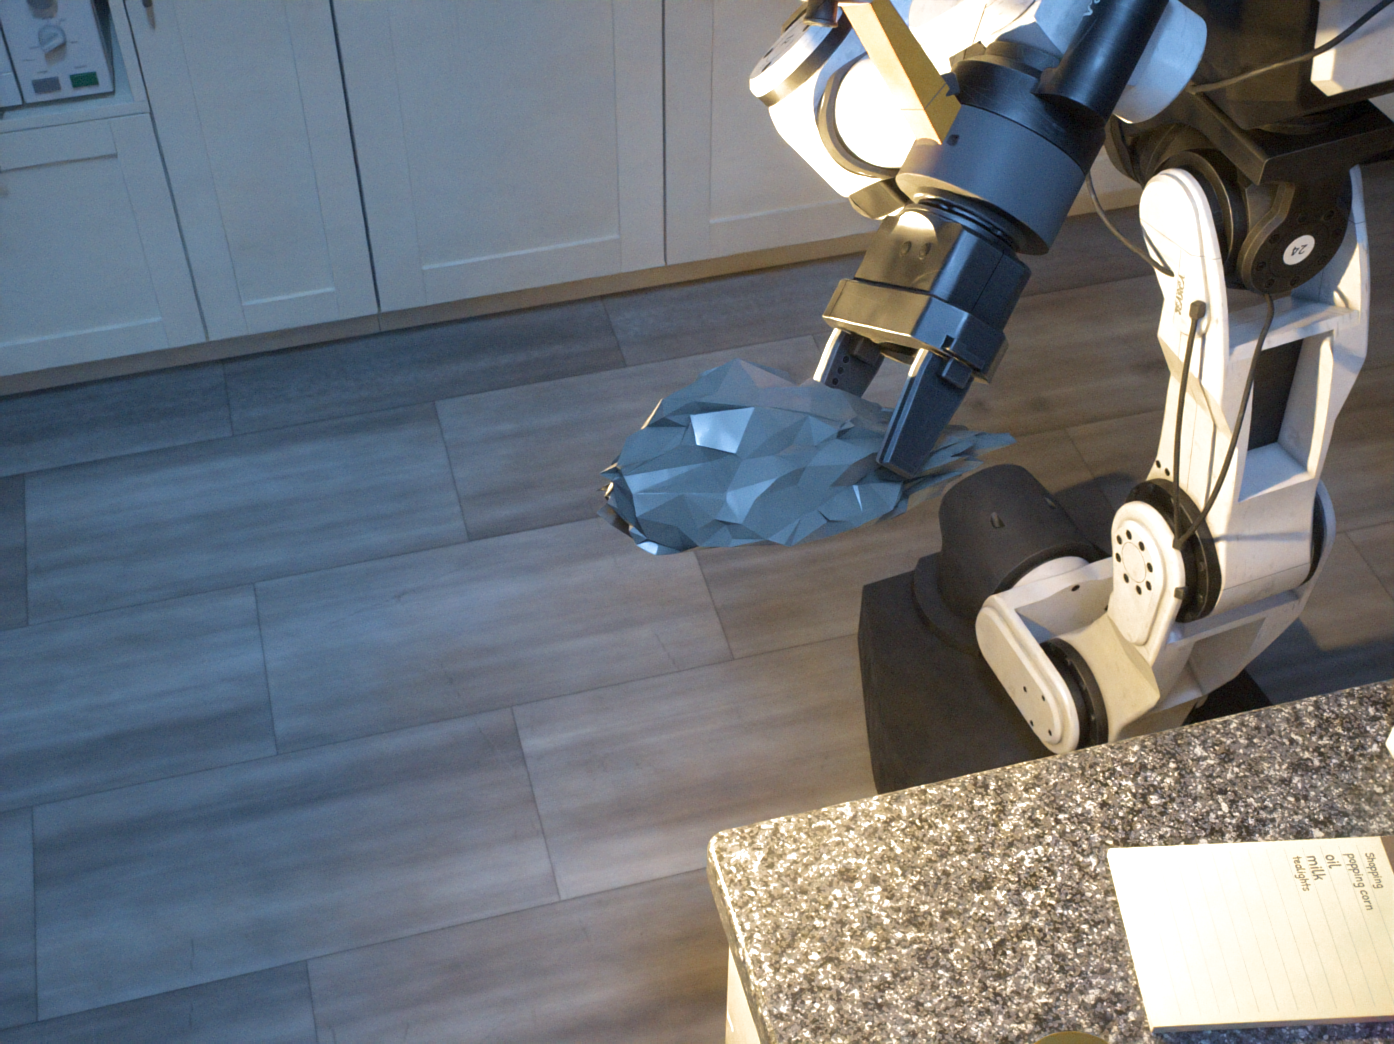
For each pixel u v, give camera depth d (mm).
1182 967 1102
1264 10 1315
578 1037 2060
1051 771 1211
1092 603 2122
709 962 2127
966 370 893
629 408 2780
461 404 2784
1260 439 1688
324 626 2476
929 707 2175
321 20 2398
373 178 2595
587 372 2836
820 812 1188
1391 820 1186
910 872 1157
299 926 2156
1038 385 2822
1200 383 1579
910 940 1123
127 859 2218
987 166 898
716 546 893
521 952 2134
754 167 2773
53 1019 2071
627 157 2687
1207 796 1198
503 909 2174
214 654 2441
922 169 914
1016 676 2061
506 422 2757
